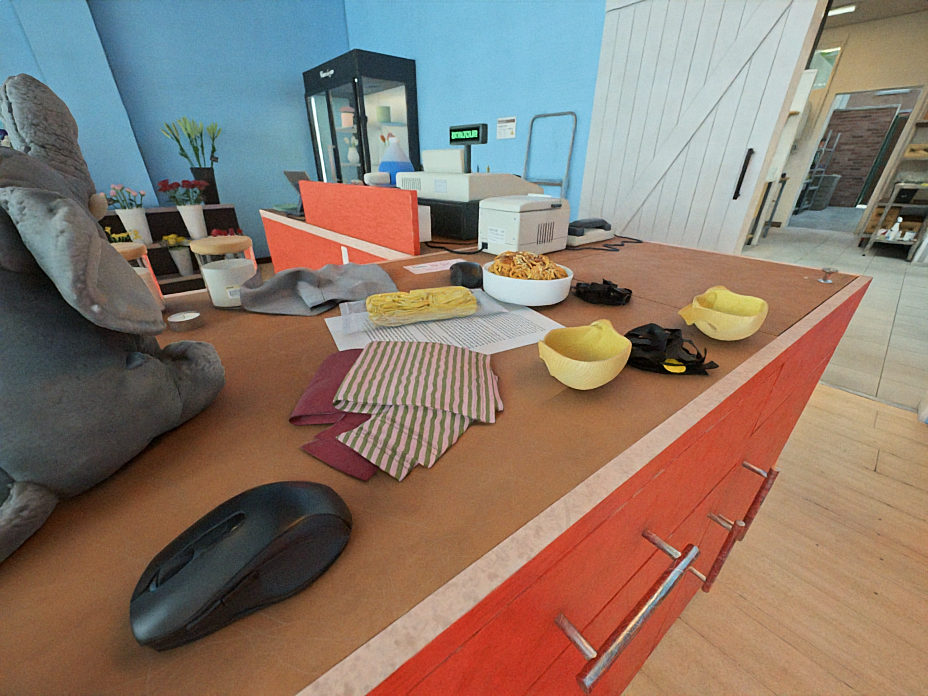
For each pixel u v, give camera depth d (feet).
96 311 0.714
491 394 1.137
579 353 1.341
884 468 4.831
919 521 4.119
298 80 13.371
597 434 1.019
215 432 1.029
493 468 0.906
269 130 13.316
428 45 11.007
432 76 11.262
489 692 0.846
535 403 1.151
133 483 0.866
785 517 4.167
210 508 0.803
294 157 14.131
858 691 2.797
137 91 10.873
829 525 4.075
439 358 1.243
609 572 1.104
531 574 0.732
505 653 0.813
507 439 1.001
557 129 8.734
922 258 14.012
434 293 1.829
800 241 18.657
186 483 0.865
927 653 3.013
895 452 5.097
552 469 0.903
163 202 12.099
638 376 1.295
